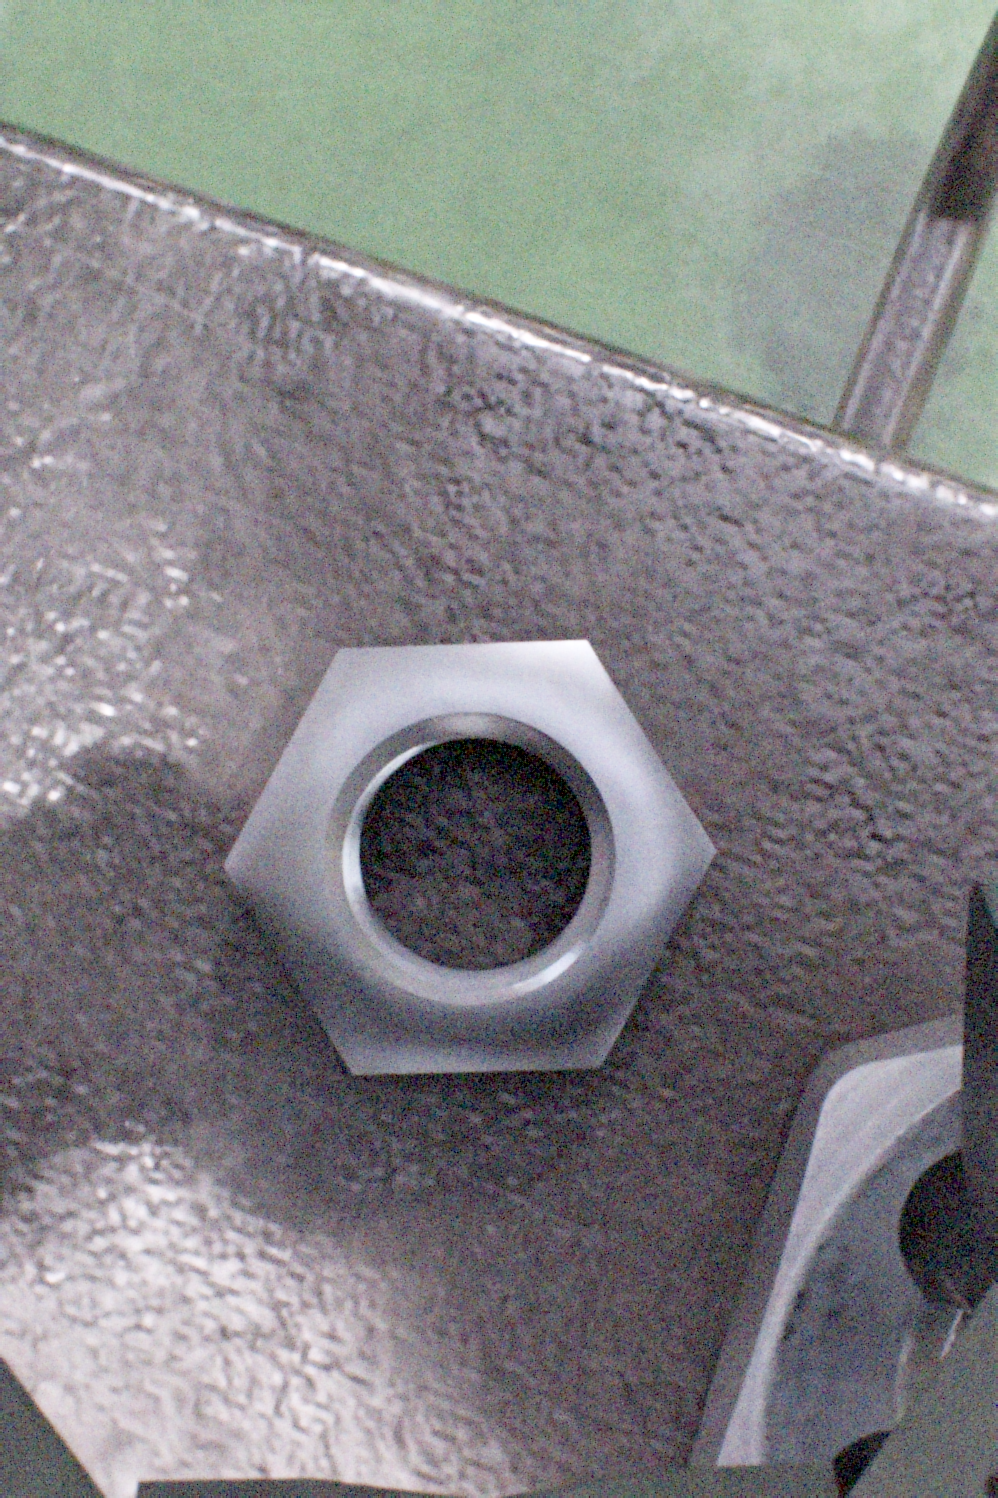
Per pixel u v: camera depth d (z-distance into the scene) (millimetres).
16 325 246
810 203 967
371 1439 245
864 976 245
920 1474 131
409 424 246
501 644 229
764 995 245
